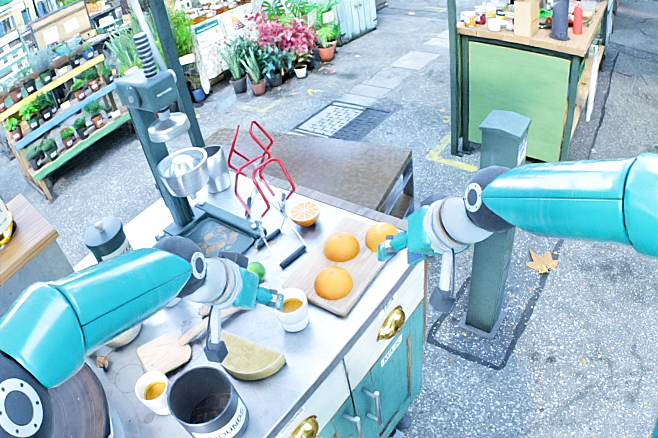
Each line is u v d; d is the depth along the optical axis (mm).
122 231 979
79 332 297
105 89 3502
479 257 1587
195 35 3893
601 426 1361
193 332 820
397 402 1248
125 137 3897
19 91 3064
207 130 3674
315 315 847
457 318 1895
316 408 802
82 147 3267
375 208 1842
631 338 1620
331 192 1967
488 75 2439
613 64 3938
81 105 3356
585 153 2723
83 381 655
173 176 883
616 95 3366
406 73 4062
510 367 1659
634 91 3414
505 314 1860
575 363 1603
